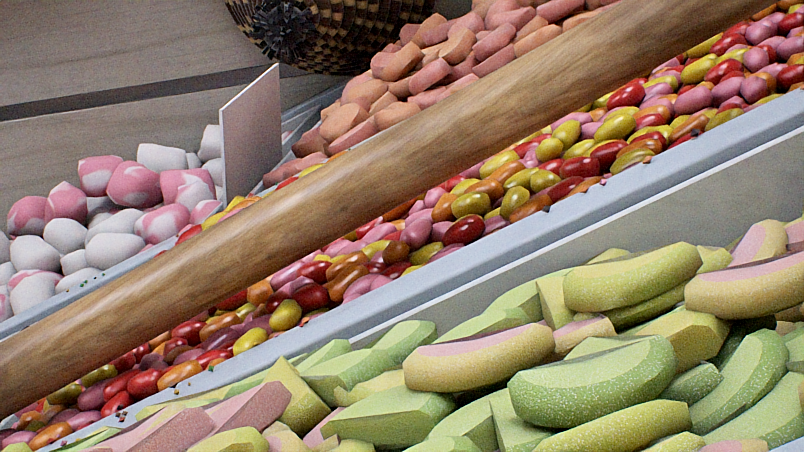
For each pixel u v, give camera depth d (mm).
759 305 439
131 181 1139
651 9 626
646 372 418
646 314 485
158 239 1097
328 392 508
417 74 1049
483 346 463
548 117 640
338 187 650
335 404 508
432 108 648
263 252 657
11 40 1375
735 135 567
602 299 485
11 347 679
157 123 1371
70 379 680
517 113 637
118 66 1365
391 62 1093
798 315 479
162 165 1186
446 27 1152
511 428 428
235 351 648
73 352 673
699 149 574
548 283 522
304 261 725
